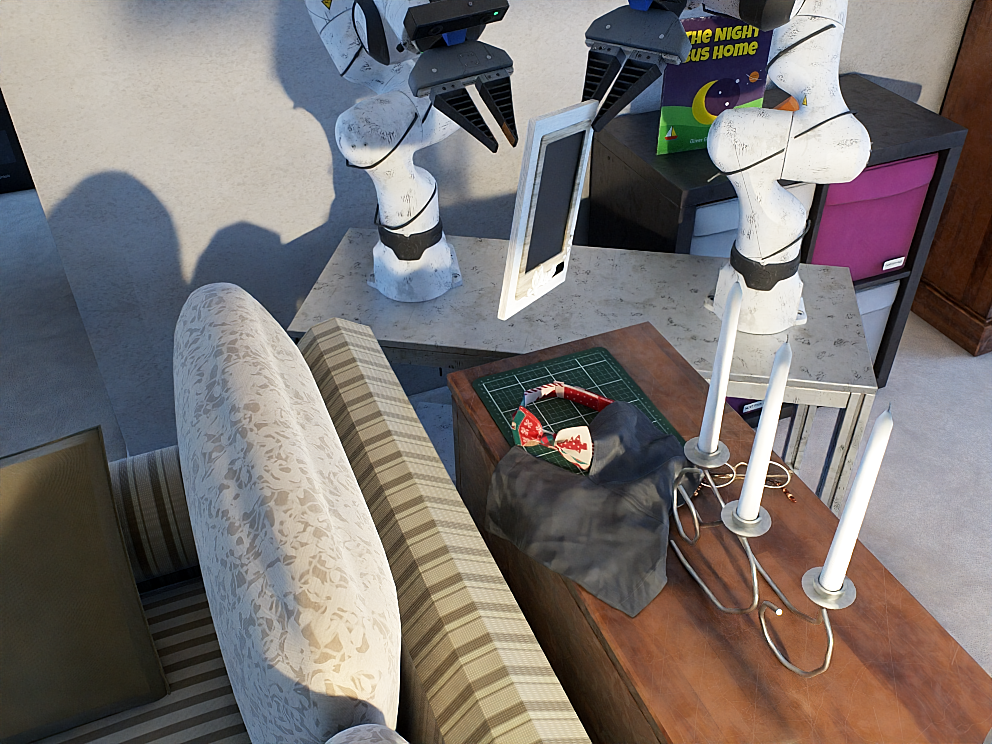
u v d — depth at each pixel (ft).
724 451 3.383
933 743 2.921
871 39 7.794
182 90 5.847
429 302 5.750
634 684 3.108
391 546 3.699
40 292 9.888
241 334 3.978
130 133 5.873
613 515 3.656
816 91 4.746
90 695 4.147
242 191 6.387
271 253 6.746
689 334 5.451
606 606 3.355
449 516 3.782
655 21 3.399
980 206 8.387
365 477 3.994
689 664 3.159
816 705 3.031
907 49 8.014
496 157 7.024
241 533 3.236
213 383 3.826
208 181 6.252
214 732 4.179
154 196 6.166
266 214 6.555
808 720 2.989
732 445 4.029
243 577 3.122
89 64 5.551
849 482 7.501
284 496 3.236
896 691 3.069
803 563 3.503
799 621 3.294
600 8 6.653
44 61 5.447
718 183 6.266
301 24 5.900
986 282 8.533
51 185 5.866
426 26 3.414
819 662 3.160
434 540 3.623
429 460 4.086
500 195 7.235
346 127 4.978
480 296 5.798
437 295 5.791
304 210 6.652
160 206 6.221
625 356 4.547
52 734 4.180
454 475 6.451
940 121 7.042
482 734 3.019
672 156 6.603
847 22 7.593
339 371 4.506
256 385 3.703
